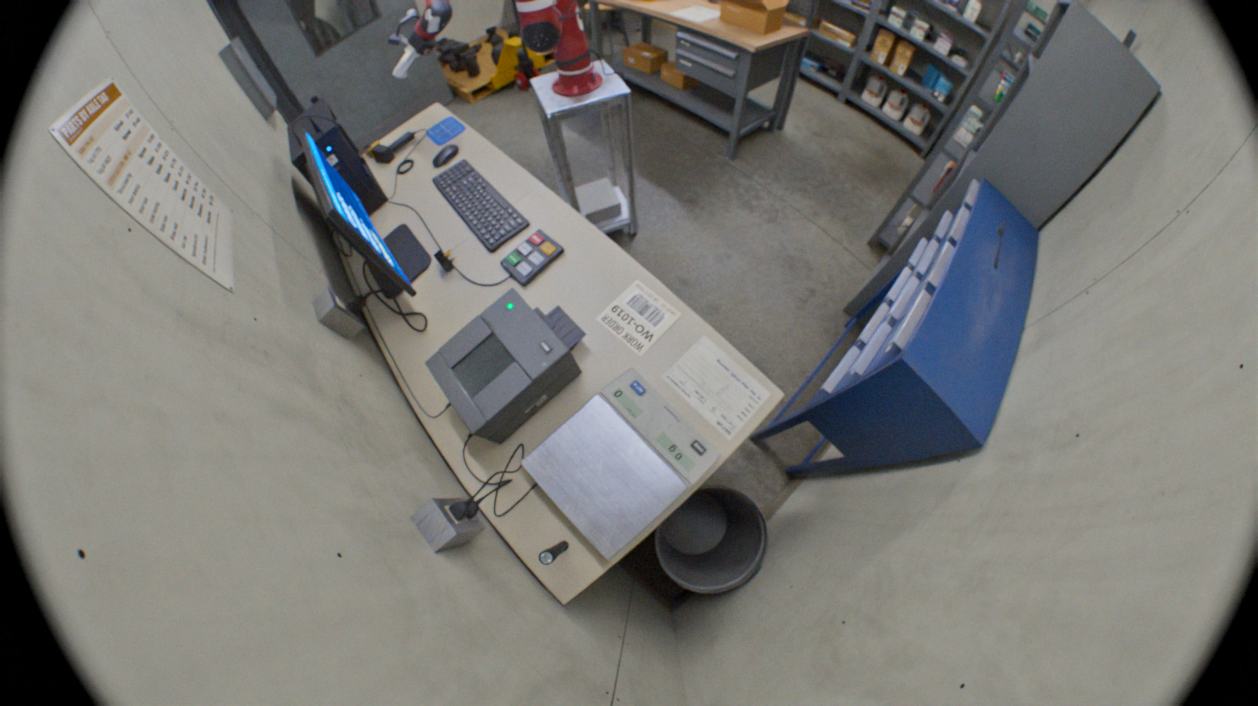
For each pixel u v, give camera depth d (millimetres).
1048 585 187
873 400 736
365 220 766
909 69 2189
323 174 568
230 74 571
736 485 1574
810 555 841
